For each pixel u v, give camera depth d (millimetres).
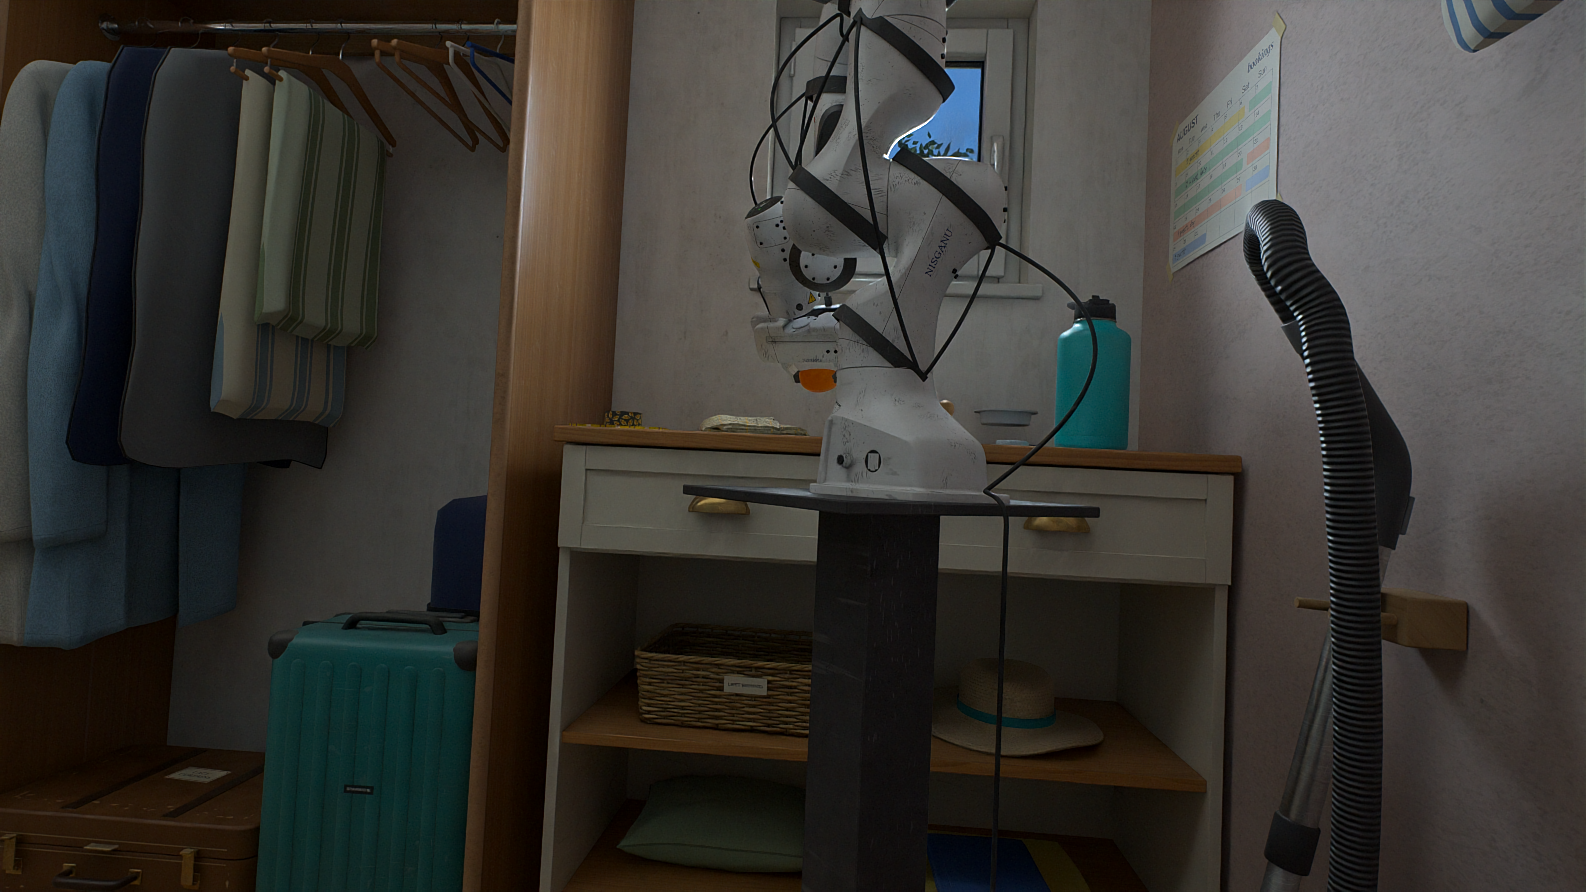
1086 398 1375
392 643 1343
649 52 1905
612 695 1599
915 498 777
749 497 839
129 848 1435
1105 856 1639
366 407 1923
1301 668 1101
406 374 1919
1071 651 1747
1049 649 1751
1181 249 1576
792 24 1973
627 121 1887
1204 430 1441
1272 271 728
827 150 915
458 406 1905
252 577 1927
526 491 1400
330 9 1830
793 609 1799
